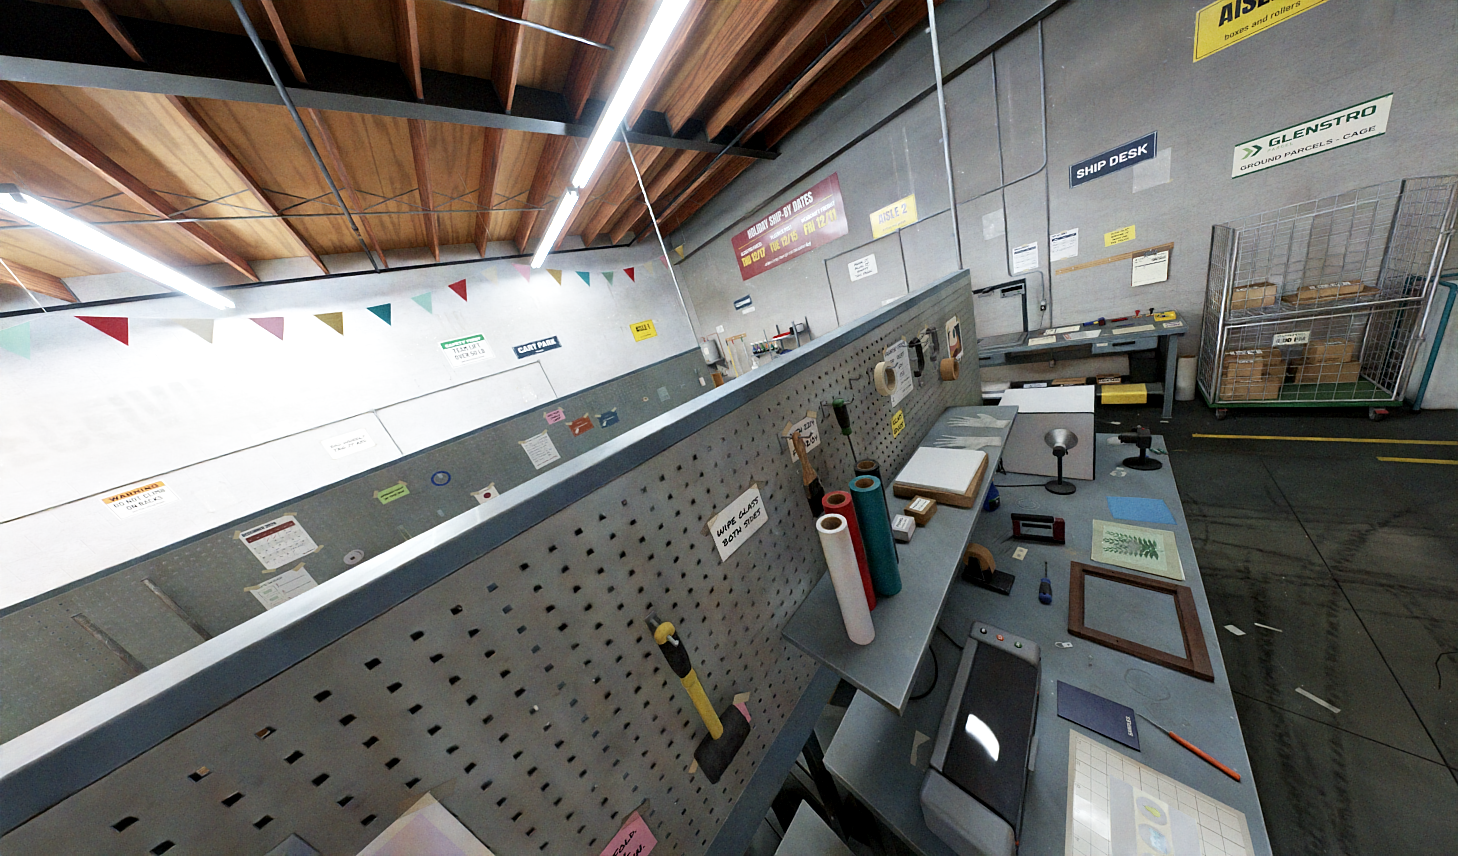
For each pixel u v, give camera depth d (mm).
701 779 630
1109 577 1105
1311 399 2474
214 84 1825
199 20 1775
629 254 7031
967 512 943
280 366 4021
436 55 2380
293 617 313
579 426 3085
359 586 333
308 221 3563
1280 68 2338
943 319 1585
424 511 2376
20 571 3014
